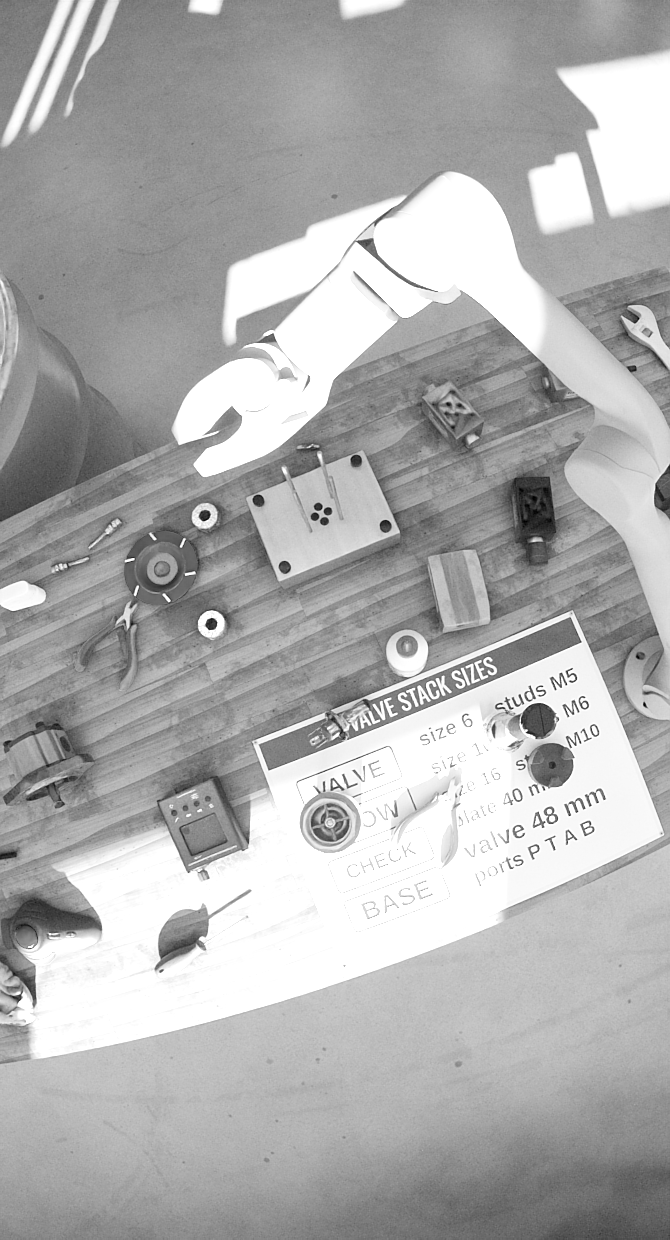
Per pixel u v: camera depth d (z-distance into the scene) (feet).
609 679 2.938
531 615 3.028
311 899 2.910
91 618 3.251
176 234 6.969
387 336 6.445
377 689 3.045
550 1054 5.103
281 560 3.044
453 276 1.486
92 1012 2.907
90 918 2.992
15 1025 2.925
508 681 2.981
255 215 6.902
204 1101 5.333
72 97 7.742
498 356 3.269
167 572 3.250
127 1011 2.892
